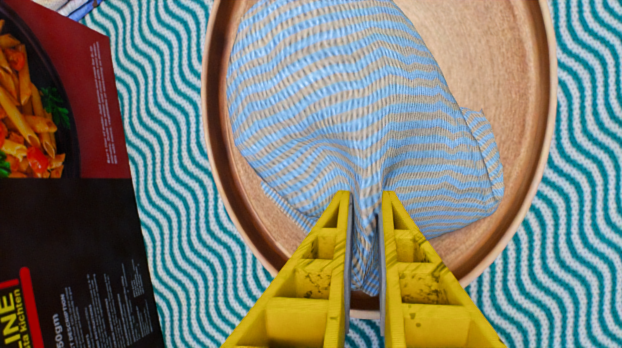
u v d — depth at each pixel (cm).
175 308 25.2
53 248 18.4
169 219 25.1
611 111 18.7
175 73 24.8
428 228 16.0
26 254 16.8
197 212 24.6
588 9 18.9
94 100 23.5
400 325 7.2
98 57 24.5
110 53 25.9
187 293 24.9
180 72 24.7
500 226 19.2
